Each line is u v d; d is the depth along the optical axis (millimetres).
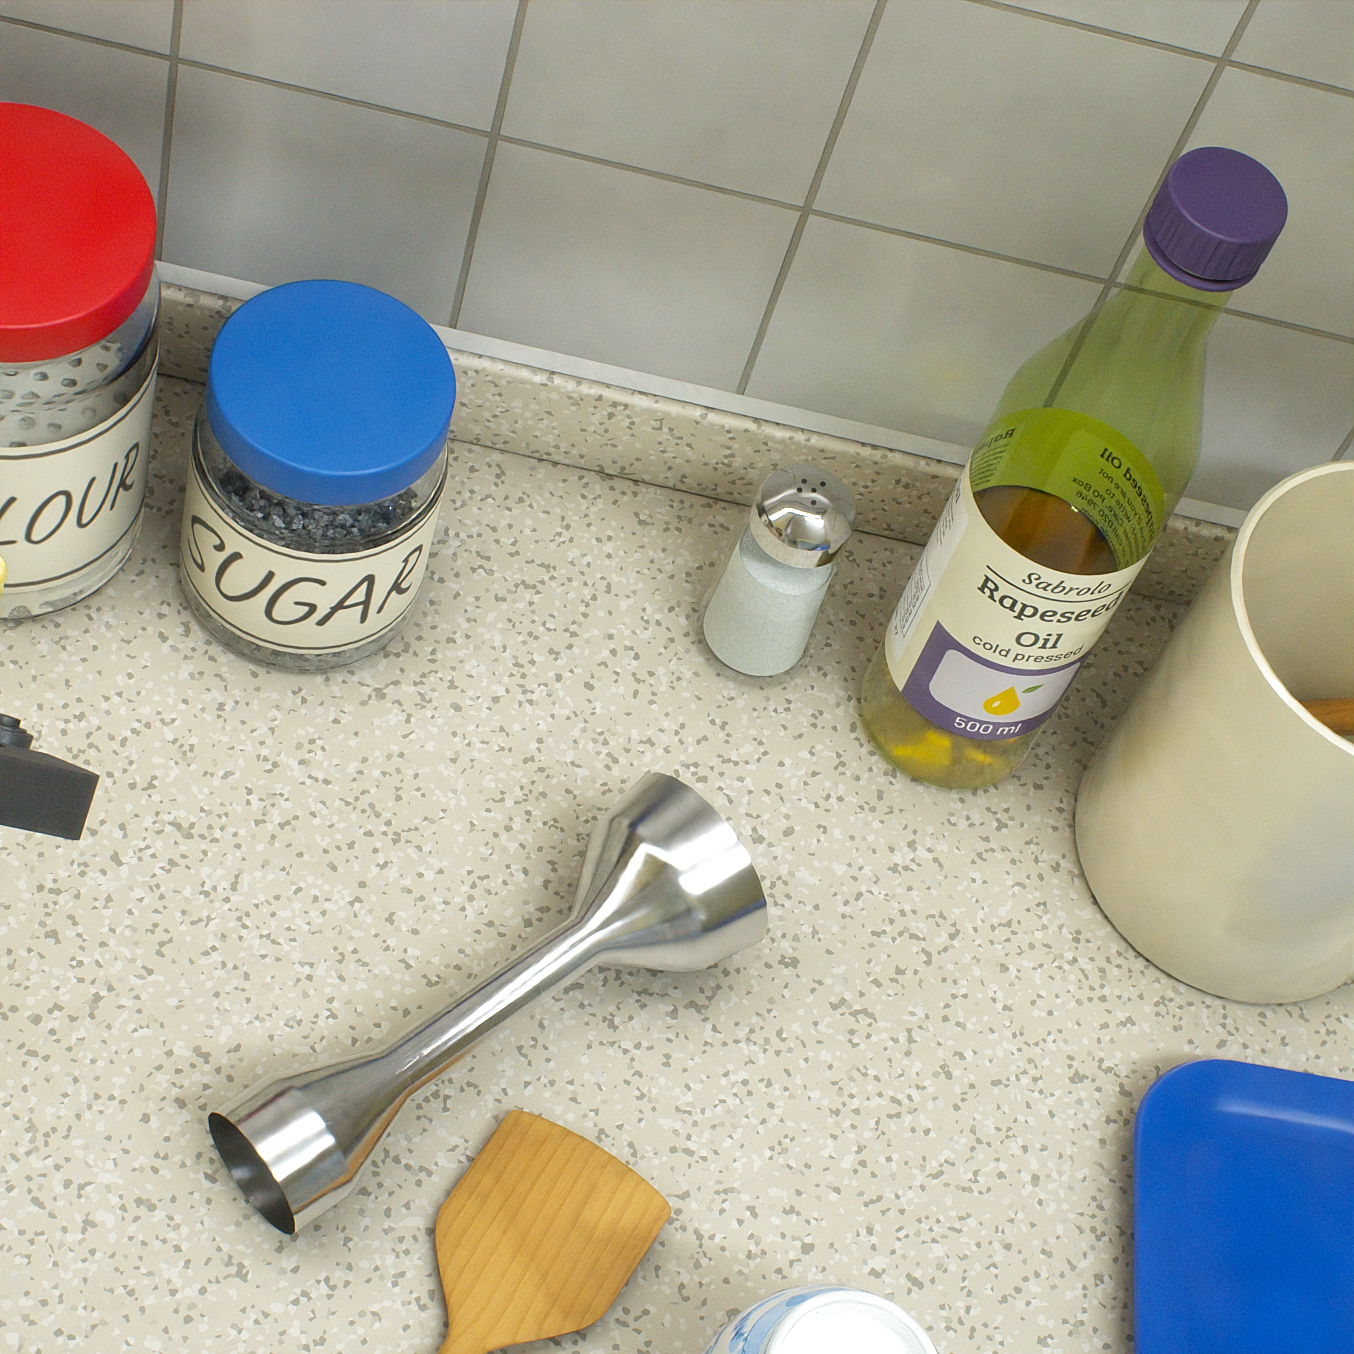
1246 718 848
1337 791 839
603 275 933
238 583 901
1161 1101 905
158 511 960
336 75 871
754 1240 867
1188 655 877
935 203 888
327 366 868
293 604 901
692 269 925
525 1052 883
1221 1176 906
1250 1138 915
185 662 931
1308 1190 910
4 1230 818
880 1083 904
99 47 873
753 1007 909
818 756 965
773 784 955
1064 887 958
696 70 853
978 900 948
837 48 839
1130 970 947
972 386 958
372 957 889
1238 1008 948
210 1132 847
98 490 882
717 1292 855
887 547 1019
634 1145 875
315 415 858
